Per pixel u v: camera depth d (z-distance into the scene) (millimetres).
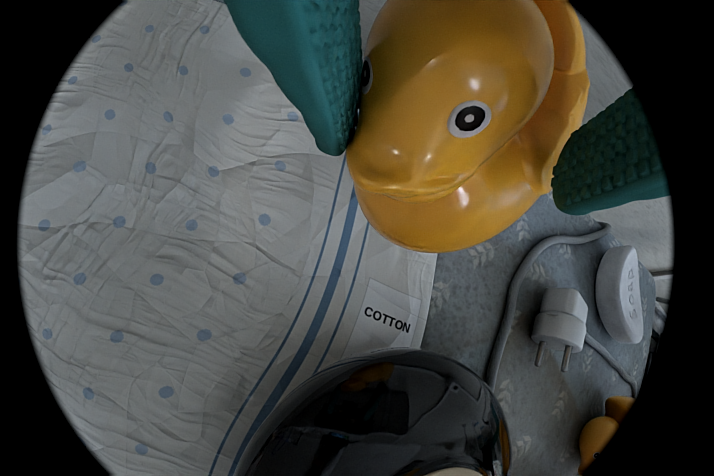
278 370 149
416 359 123
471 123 53
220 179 152
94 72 135
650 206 368
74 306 121
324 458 94
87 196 128
